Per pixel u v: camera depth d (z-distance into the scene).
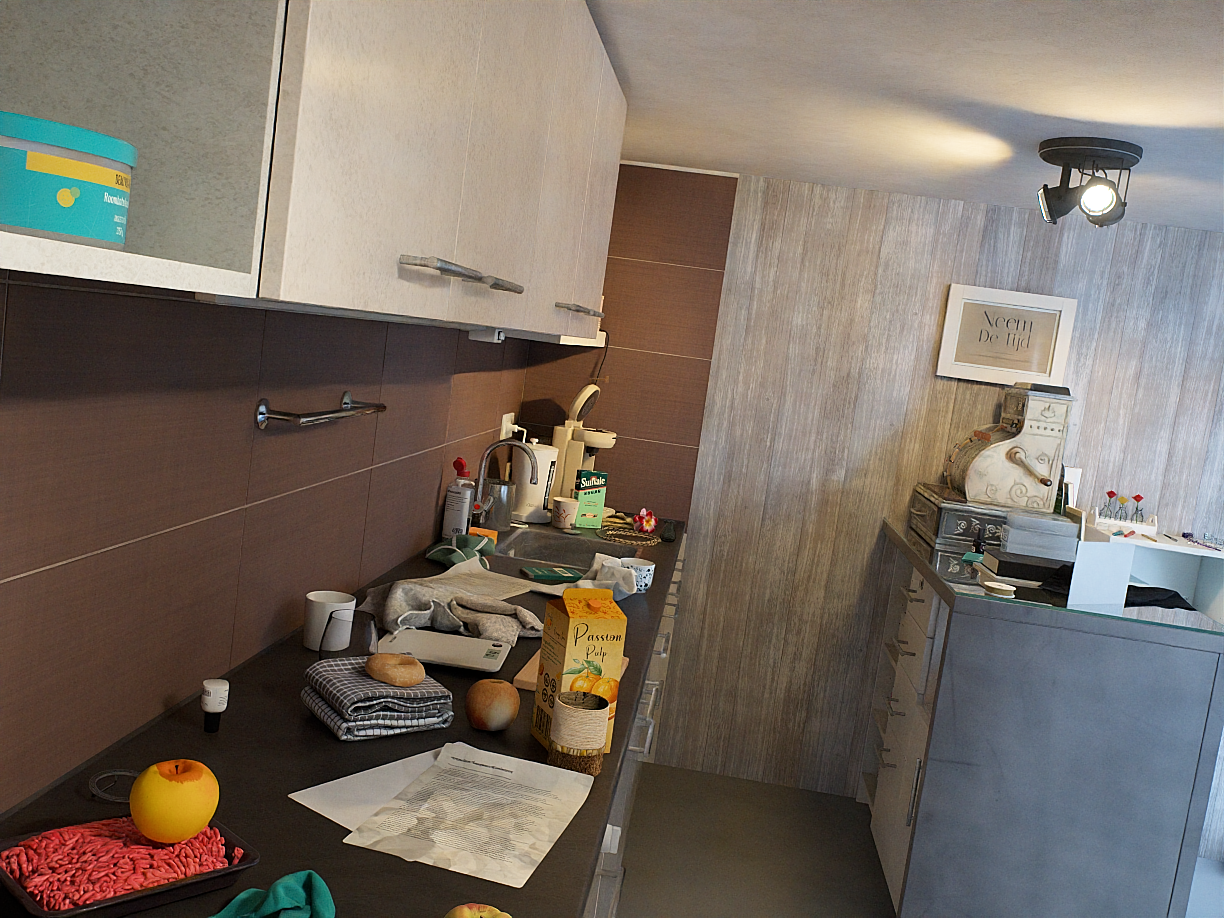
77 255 0.612
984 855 2.609
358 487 2.222
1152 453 3.657
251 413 1.666
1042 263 3.641
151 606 1.446
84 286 1.195
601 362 3.828
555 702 1.510
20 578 1.158
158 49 0.825
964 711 2.584
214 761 1.398
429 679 1.639
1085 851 2.583
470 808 1.360
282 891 1.041
